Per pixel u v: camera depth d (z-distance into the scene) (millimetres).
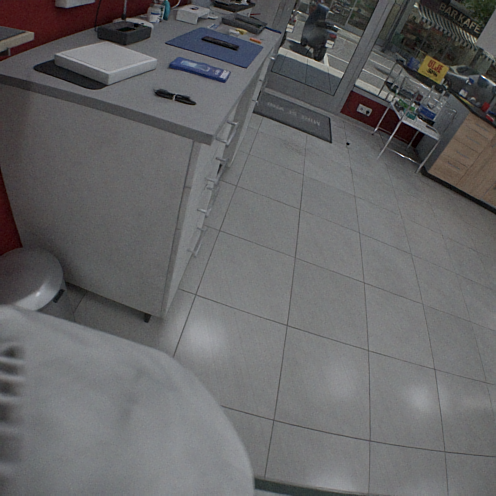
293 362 1365
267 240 1833
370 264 1964
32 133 738
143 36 994
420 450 1211
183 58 929
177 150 705
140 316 1304
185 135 675
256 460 1046
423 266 2133
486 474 1178
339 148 3005
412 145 3688
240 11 2223
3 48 467
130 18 1126
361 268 1912
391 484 1081
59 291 886
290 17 3004
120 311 1290
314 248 1906
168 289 1092
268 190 2164
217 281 1543
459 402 1437
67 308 999
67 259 1101
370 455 1153
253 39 1409
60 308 931
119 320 1262
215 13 1744
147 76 791
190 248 1331
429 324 1763
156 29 1154
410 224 2464
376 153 3240
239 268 1637
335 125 3411
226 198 1979
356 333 1568
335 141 3093
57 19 807
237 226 1839
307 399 1263
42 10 727
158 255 973
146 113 654
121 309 1297
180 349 1261
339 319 1599
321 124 3277
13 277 827
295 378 1315
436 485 1107
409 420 1304
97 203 871
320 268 1807
